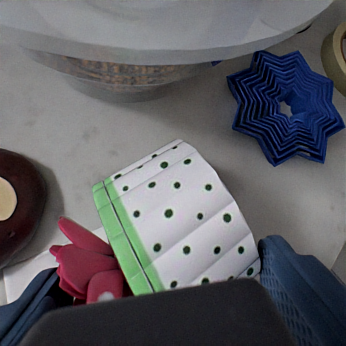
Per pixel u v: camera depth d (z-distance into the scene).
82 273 0.100
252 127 0.222
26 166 0.154
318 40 0.289
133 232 0.100
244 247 0.111
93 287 0.098
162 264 0.097
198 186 0.113
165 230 0.102
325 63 0.272
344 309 0.074
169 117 0.203
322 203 0.214
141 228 0.101
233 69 0.239
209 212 0.109
